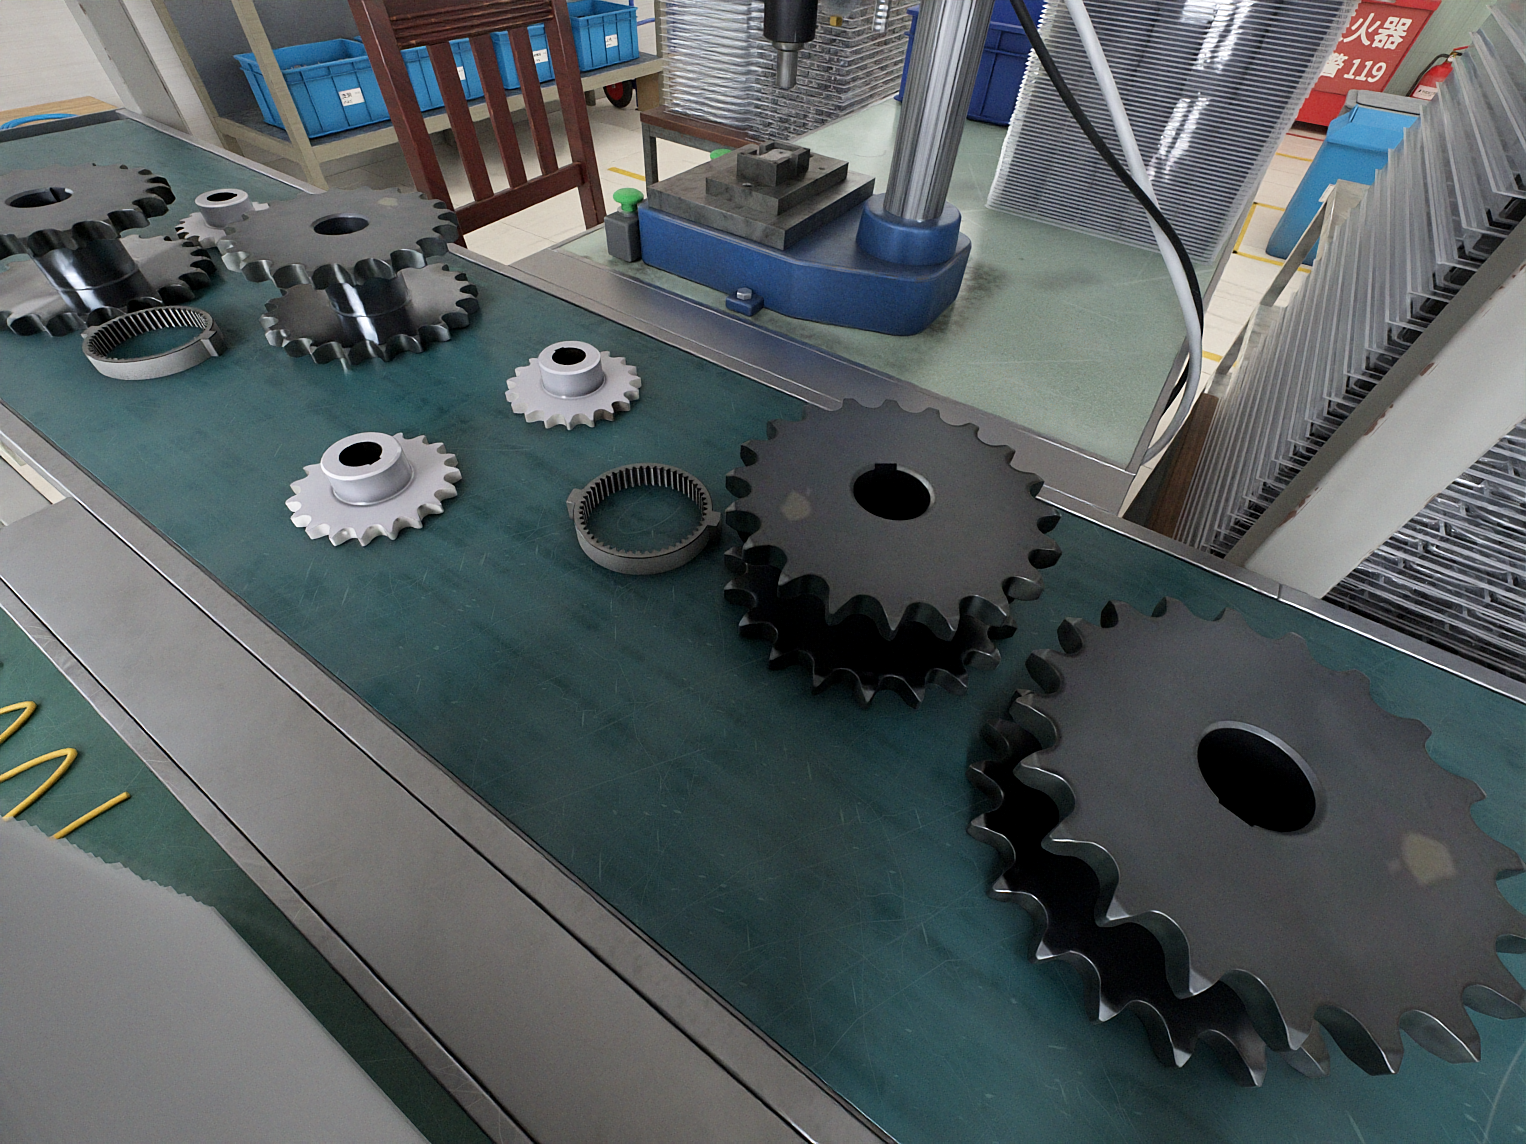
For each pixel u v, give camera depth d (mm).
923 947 266
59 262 536
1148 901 210
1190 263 551
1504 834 308
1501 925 210
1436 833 229
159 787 295
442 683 336
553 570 390
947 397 528
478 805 295
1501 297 281
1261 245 2698
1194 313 568
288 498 420
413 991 247
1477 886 217
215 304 575
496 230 2461
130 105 899
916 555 306
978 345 587
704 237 601
